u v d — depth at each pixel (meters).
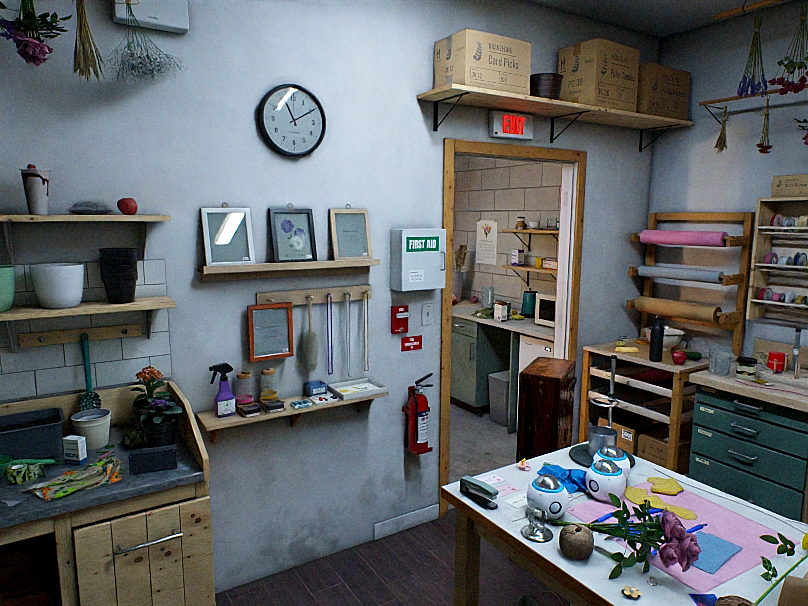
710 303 3.662
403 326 2.960
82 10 1.907
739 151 3.436
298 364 2.700
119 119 2.166
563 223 3.670
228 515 2.611
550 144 3.394
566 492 1.634
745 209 3.433
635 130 3.795
